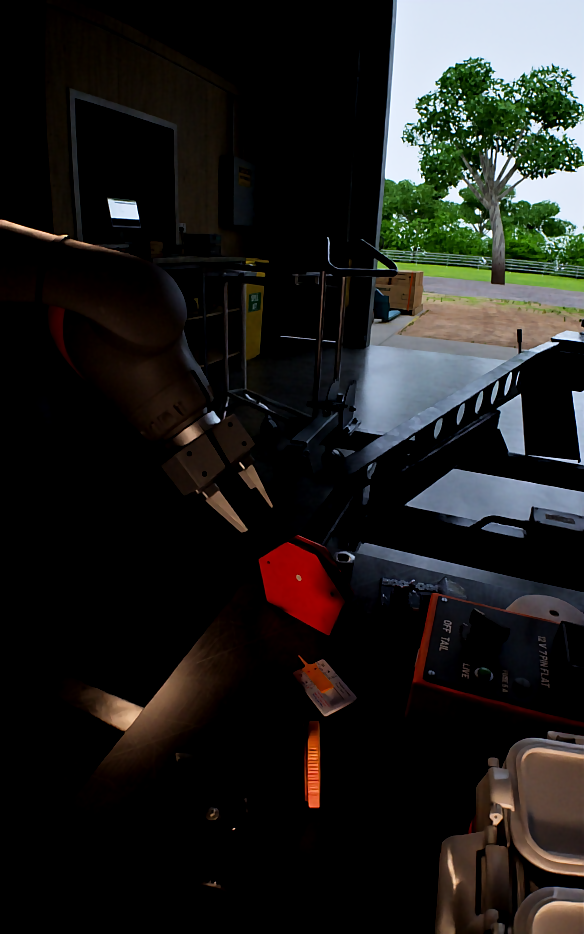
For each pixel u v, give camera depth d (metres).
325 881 0.338
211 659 0.543
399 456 1.094
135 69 3.170
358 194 4.967
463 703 0.408
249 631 0.587
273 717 0.477
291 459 1.287
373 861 0.353
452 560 1.109
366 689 0.514
